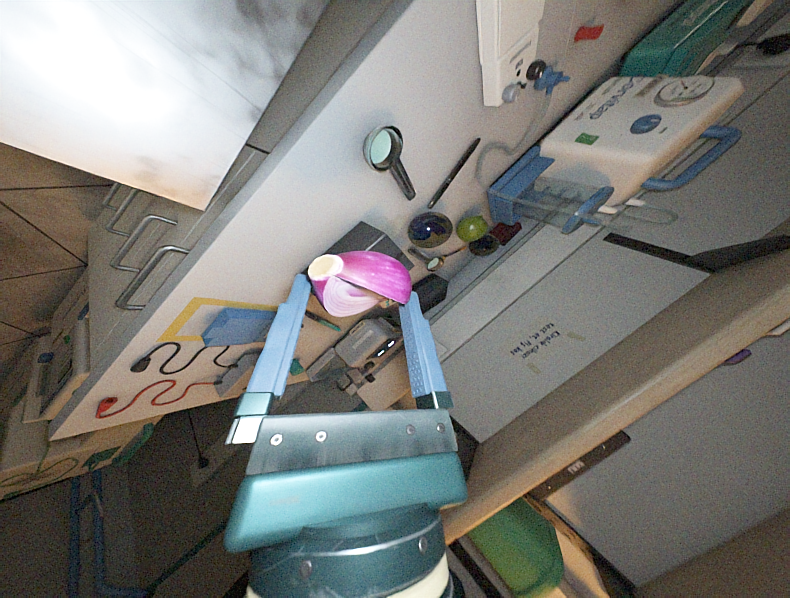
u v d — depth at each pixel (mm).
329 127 209
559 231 580
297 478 73
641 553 429
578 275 591
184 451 1110
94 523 770
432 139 287
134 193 427
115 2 135
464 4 201
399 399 711
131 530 1117
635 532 439
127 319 347
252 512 65
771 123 508
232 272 257
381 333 503
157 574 969
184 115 182
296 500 69
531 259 592
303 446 80
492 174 426
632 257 552
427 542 67
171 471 1113
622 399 316
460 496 85
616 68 414
